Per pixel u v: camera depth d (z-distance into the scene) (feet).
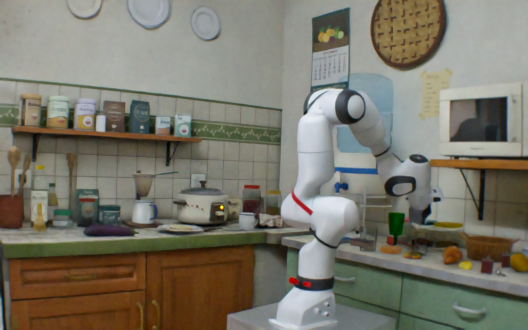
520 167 4.579
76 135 7.076
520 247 5.585
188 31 8.415
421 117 7.016
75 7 7.092
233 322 4.723
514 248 5.656
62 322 5.360
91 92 7.356
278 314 4.569
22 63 6.677
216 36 8.778
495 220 5.951
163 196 8.204
